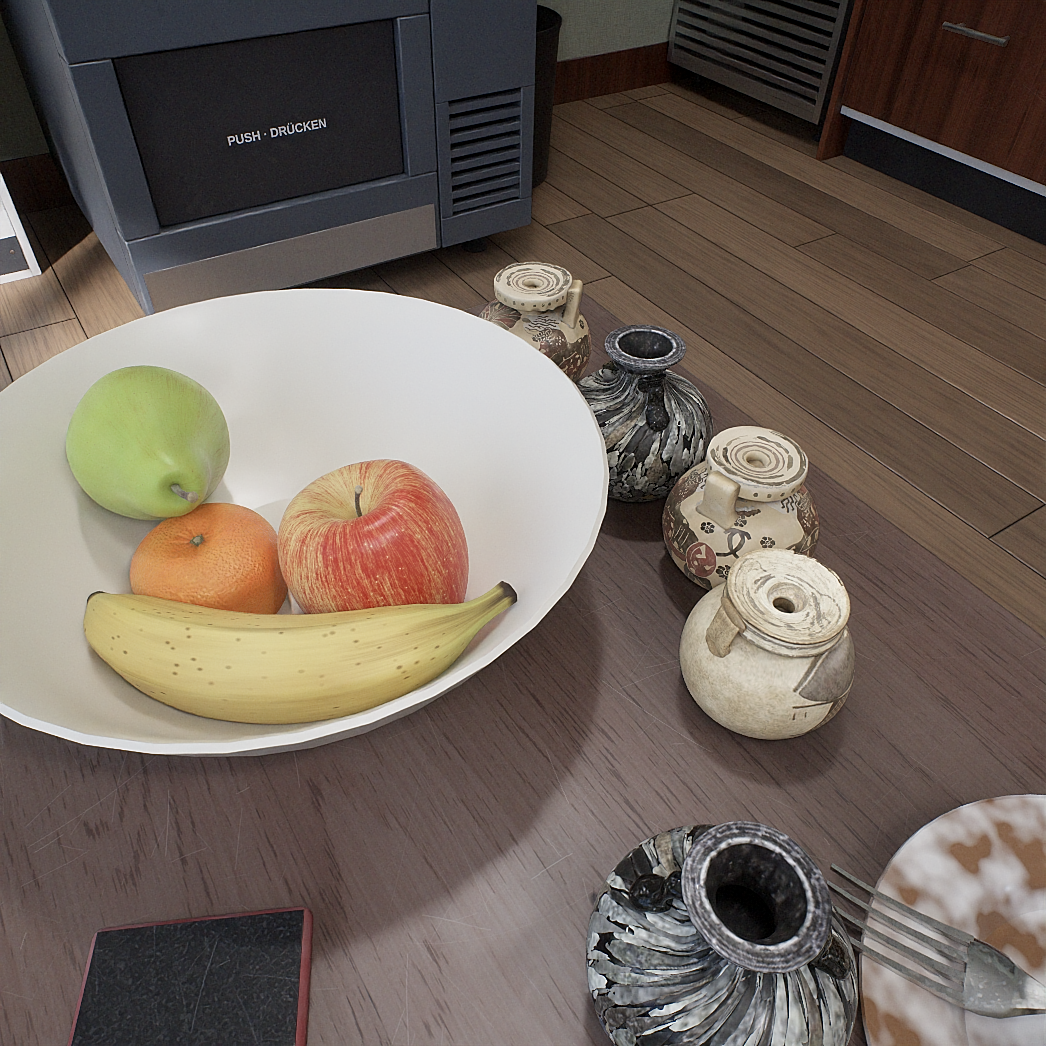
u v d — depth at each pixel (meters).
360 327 0.443
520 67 1.320
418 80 1.244
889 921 0.283
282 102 1.171
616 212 1.713
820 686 0.323
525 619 0.288
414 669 0.305
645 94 2.224
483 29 1.252
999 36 1.516
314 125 1.213
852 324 1.424
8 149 1.583
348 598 0.325
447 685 0.268
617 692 0.369
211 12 1.051
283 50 1.133
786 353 1.357
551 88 1.676
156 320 0.420
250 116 1.160
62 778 0.335
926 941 0.280
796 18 1.866
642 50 2.194
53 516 0.375
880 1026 0.262
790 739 0.354
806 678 0.322
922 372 1.326
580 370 0.498
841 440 1.200
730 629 0.322
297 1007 0.271
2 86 1.522
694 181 1.831
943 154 1.700
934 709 0.366
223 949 0.283
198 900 0.303
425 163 1.329
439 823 0.325
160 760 0.342
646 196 1.771
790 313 1.445
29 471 0.373
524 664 0.379
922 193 1.810
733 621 0.321
